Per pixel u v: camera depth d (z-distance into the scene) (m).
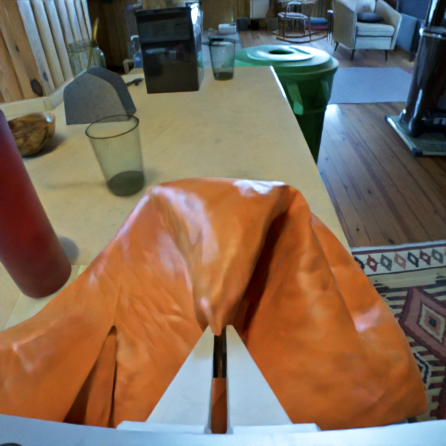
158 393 0.171
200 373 0.103
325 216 0.345
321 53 1.576
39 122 0.537
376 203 1.767
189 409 0.081
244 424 0.074
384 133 2.437
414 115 2.216
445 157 2.125
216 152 0.467
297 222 0.193
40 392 0.149
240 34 6.049
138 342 0.191
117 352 0.187
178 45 0.619
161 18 0.586
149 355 0.187
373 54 4.541
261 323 0.185
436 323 1.155
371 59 4.292
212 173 0.424
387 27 3.888
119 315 0.203
